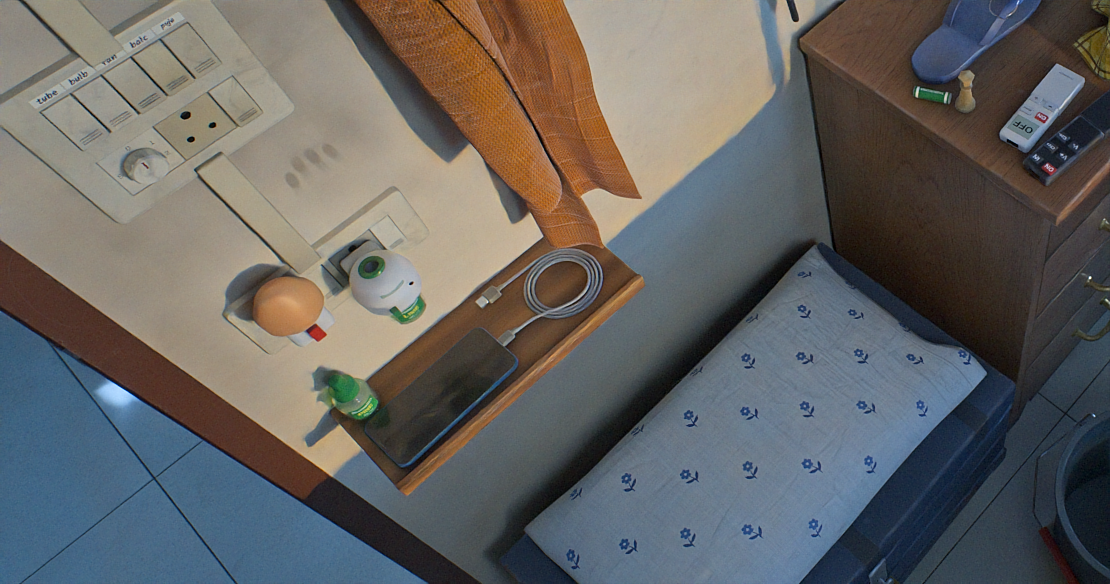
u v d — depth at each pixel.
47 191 0.808
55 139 0.783
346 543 1.899
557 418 1.559
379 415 1.166
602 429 1.682
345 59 0.945
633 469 1.502
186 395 1.017
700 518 1.459
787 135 1.617
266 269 1.006
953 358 1.630
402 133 1.041
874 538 1.555
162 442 2.004
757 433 1.521
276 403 1.111
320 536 1.906
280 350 1.065
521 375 1.193
